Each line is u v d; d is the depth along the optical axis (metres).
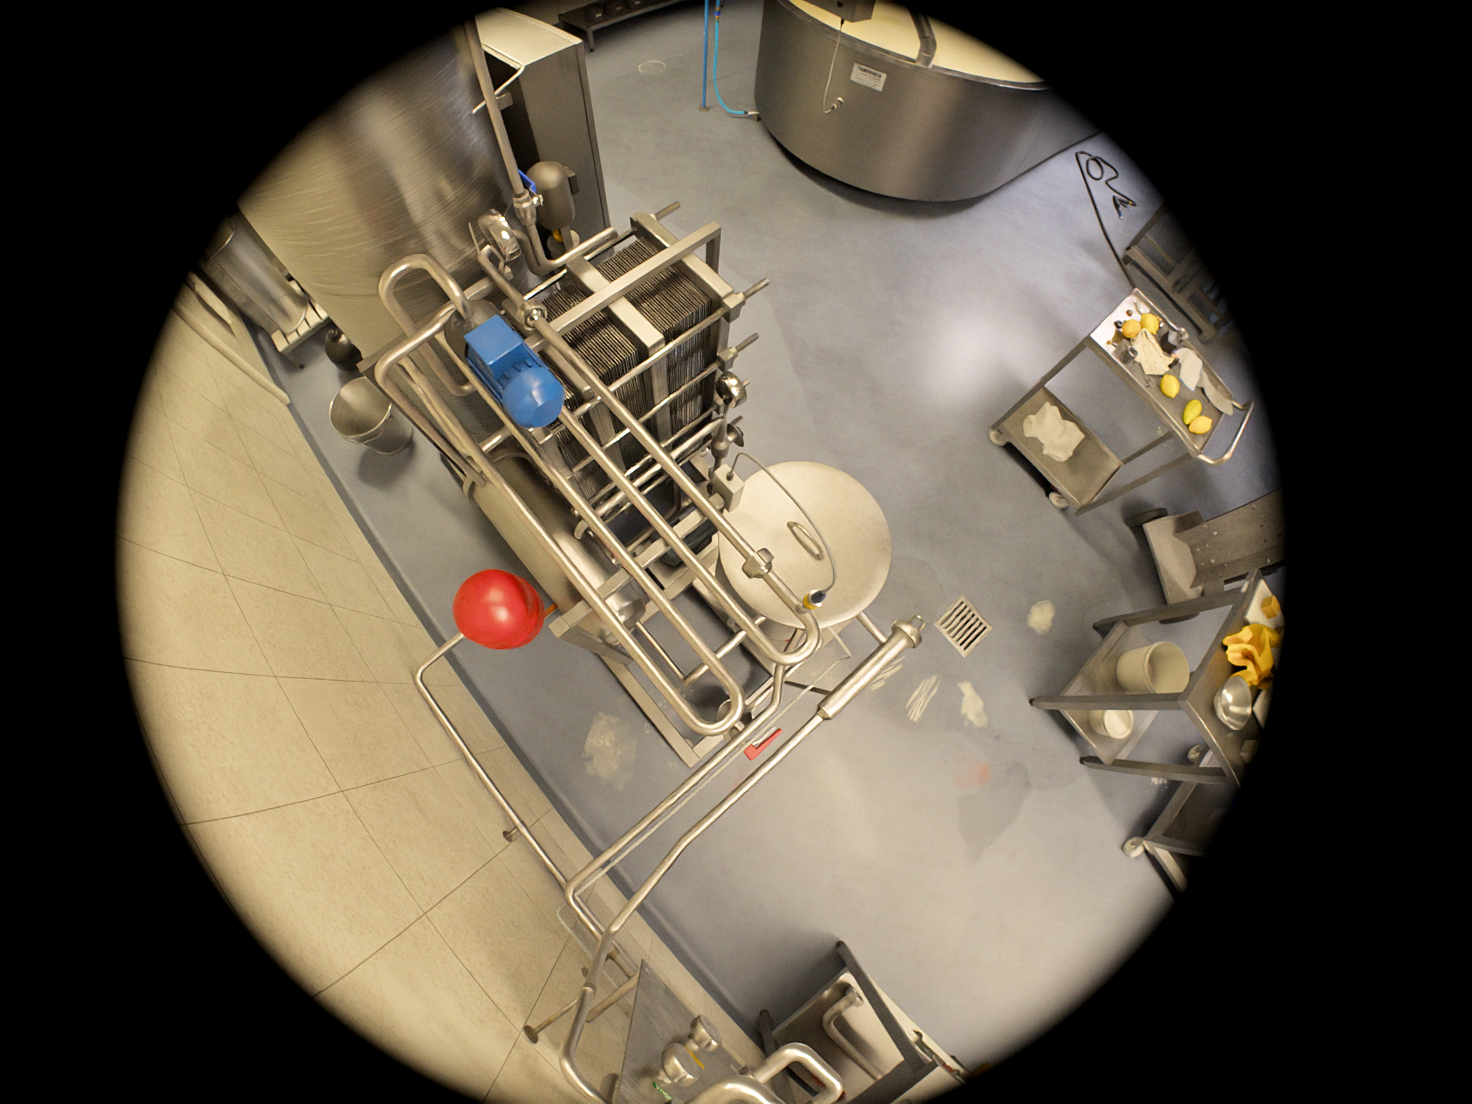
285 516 1.517
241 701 0.837
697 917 1.862
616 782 1.984
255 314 2.065
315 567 1.487
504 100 0.976
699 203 2.741
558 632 0.905
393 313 0.873
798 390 2.442
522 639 1.144
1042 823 1.965
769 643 0.883
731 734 1.455
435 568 2.183
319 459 2.198
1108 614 2.197
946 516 2.296
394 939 0.762
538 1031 0.840
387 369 0.900
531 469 1.488
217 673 0.821
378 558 2.066
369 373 1.049
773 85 2.479
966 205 2.812
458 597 1.059
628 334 1.148
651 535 1.900
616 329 1.156
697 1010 1.512
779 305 2.567
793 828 1.954
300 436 2.159
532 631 1.168
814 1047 1.574
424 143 0.808
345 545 1.831
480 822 1.317
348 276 0.973
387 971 0.693
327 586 1.479
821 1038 1.583
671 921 1.856
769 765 1.210
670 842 1.932
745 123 2.940
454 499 2.265
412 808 1.097
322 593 1.420
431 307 1.120
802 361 2.484
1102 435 2.434
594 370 1.133
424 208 0.908
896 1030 1.242
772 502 1.307
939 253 2.698
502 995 0.875
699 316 1.205
